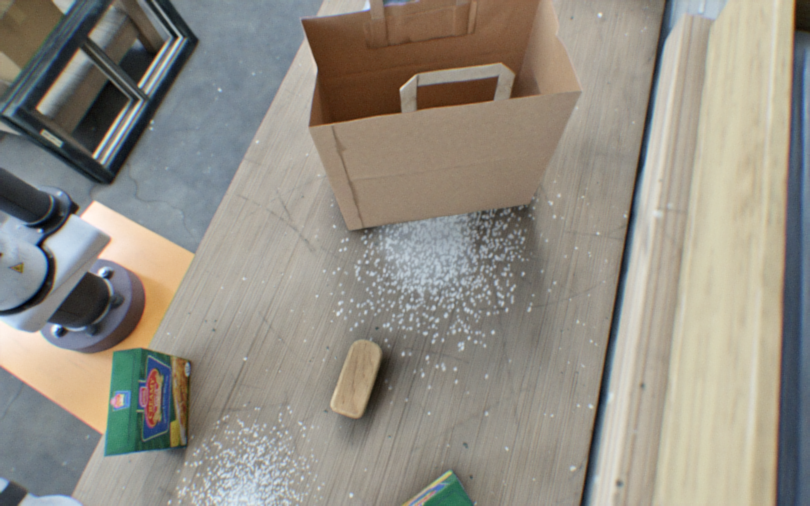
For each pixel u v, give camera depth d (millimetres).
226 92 1998
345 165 583
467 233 759
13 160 1916
